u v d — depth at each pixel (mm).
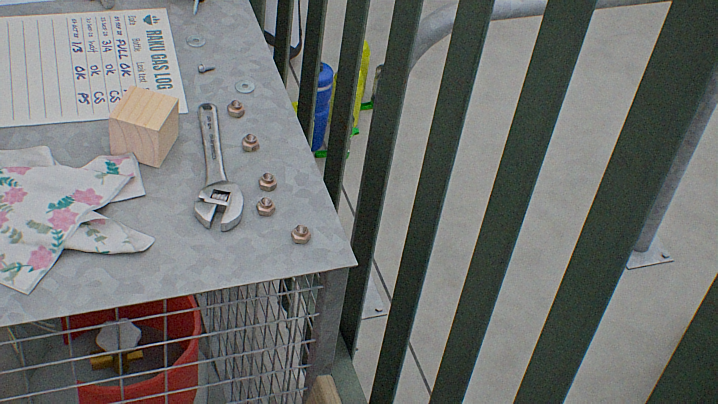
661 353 2349
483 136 2761
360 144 2691
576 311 1050
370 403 1729
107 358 1573
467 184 2637
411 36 1360
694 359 868
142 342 1667
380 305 2338
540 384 1147
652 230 2483
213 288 1163
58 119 1309
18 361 2043
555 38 1003
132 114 1245
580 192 2661
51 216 1179
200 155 1297
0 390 2110
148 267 1173
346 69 1608
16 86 1341
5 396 2102
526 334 2344
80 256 1173
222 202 1229
